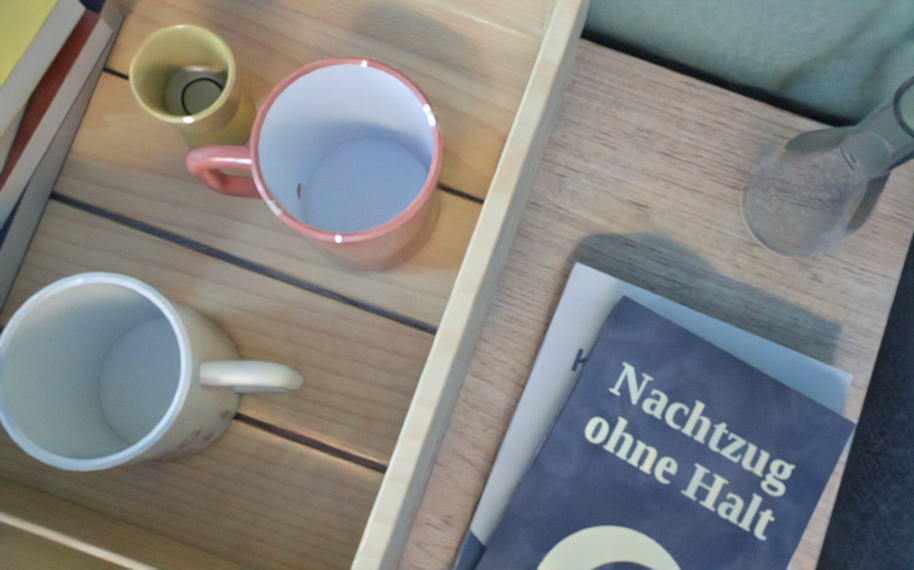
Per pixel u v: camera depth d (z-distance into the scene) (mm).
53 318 383
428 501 455
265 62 486
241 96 474
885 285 479
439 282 466
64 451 367
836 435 419
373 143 472
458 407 464
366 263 435
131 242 467
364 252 404
